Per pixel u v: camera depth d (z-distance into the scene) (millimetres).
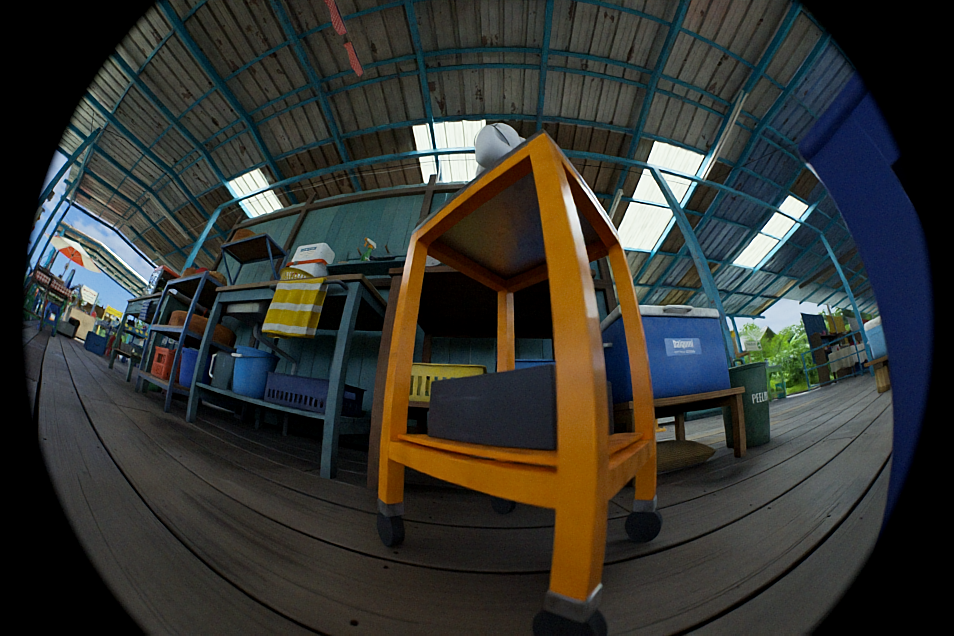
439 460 293
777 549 118
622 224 3113
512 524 471
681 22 714
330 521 378
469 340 1571
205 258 3639
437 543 370
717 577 140
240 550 179
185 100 989
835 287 2936
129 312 1101
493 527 462
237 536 206
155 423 473
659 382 788
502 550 351
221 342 1171
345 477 728
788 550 101
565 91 1718
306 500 448
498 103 1903
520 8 1024
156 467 239
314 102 1709
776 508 210
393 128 2143
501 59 1521
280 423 1402
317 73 1421
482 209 503
